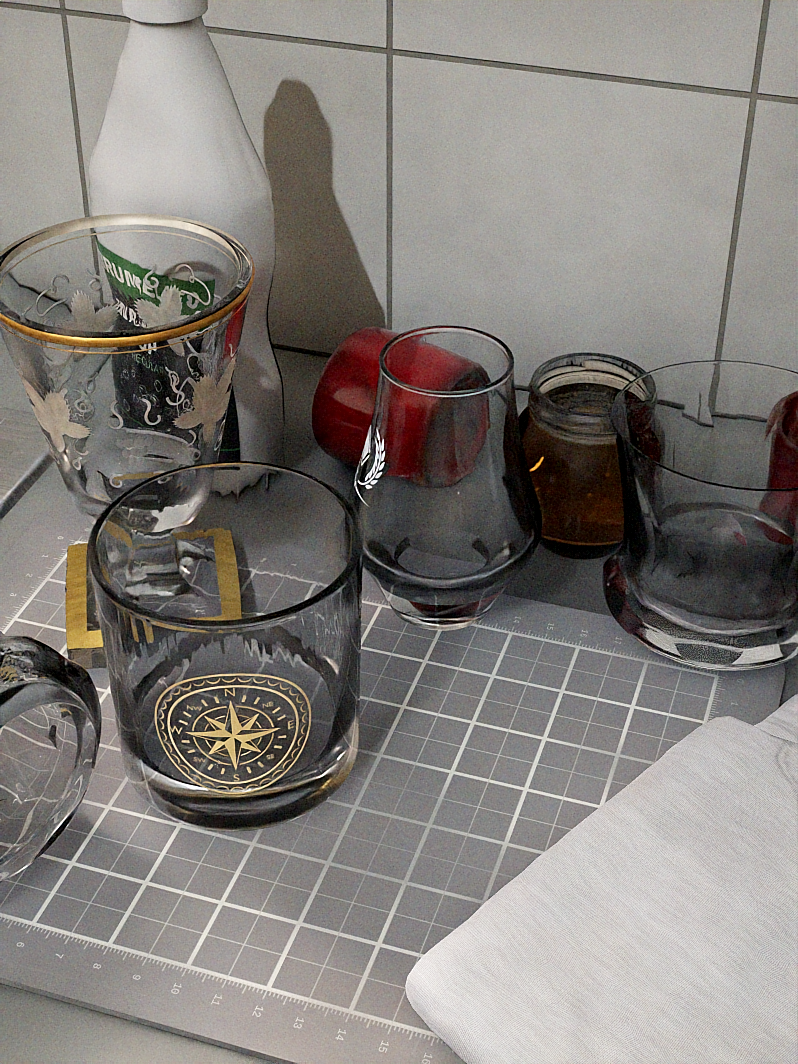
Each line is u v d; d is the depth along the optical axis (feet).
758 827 1.673
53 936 1.615
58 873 1.681
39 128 2.477
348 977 1.577
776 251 2.217
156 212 1.987
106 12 2.331
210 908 1.645
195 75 1.923
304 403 2.430
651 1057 1.453
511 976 1.505
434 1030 1.493
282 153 2.370
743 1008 1.494
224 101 1.954
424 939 1.614
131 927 1.625
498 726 1.860
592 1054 1.445
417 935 1.618
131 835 1.723
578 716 1.874
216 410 1.801
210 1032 1.525
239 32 2.284
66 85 2.420
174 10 1.881
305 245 2.446
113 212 2.036
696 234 2.240
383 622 2.008
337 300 2.483
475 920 1.557
